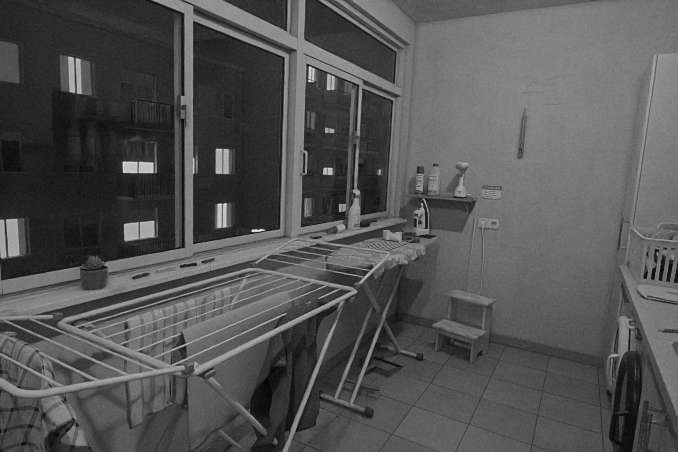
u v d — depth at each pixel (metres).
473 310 3.676
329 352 2.965
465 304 3.706
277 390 1.364
